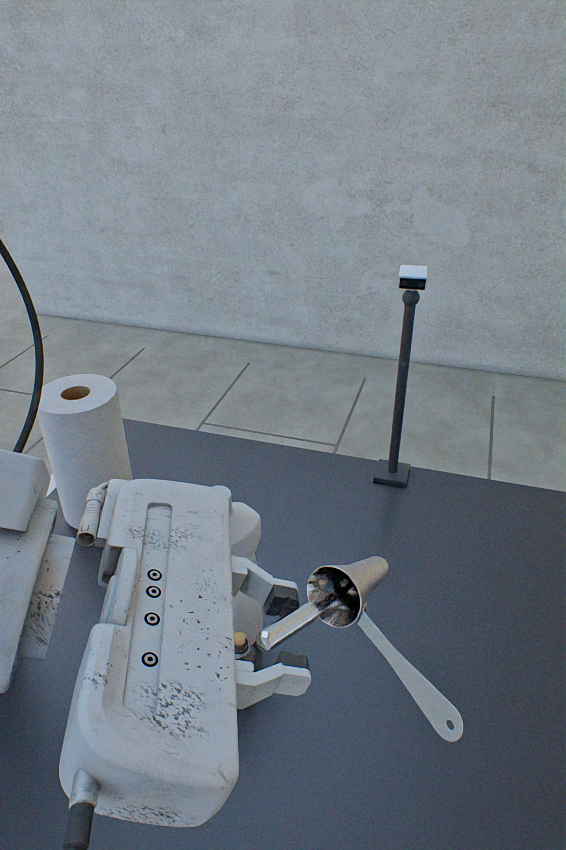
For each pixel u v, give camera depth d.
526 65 2.369
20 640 0.297
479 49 2.388
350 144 2.706
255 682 0.316
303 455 1.205
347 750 0.714
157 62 2.770
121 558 0.338
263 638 0.339
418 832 0.641
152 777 0.252
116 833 0.643
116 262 3.378
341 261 2.993
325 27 2.504
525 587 0.917
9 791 0.679
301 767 0.698
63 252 3.447
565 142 2.462
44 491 0.349
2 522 0.283
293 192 2.889
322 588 0.421
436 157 2.630
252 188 2.938
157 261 3.298
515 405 2.780
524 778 0.685
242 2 2.546
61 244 3.424
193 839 0.637
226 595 0.347
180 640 0.312
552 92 2.389
